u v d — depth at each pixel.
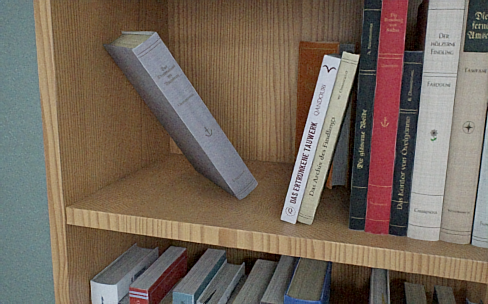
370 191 0.488
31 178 0.984
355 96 0.731
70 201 0.571
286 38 0.744
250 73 0.772
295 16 0.734
